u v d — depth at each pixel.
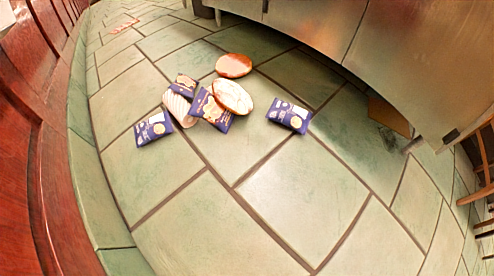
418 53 0.239
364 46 0.364
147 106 0.581
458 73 0.158
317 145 0.511
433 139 0.317
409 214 0.391
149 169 0.465
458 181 0.423
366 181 0.454
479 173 0.397
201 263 0.353
